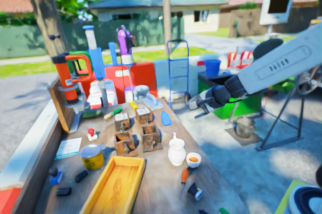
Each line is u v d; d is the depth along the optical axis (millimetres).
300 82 1650
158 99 1424
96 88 2338
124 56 1429
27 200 590
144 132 948
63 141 970
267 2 2751
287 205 430
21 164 939
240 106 2658
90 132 953
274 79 373
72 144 942
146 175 733
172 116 1165
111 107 1333
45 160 768
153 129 952
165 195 646
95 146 799
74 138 995
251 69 403
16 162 955
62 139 992
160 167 769
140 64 2969
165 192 657
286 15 2961
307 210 394
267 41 1905
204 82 2961
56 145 918
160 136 972
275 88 2177
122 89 3025
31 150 1041
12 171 897
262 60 377
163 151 861
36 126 1287
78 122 1134
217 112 2744
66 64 925
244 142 2171
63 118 991
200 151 848
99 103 1901
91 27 1270
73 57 917
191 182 691
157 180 708
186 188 668
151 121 1100
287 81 1995
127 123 1025
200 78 3073
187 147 879
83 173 732
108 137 988
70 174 758
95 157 748
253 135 2288
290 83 2016
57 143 937
